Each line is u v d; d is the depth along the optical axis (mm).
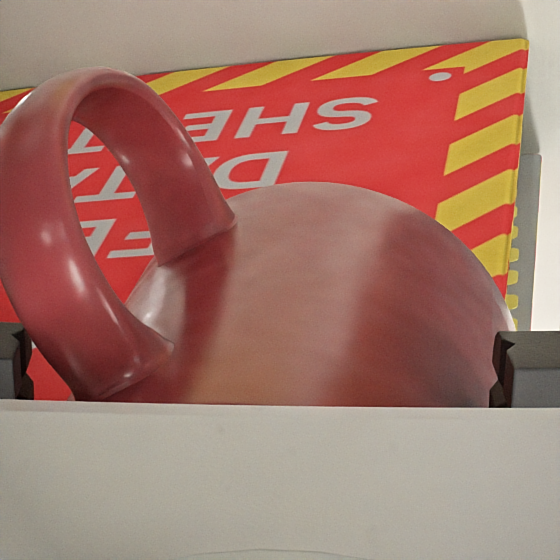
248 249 245
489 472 150
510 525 140
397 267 247
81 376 202
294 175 496
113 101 248
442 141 504
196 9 595
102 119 253
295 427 158
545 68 592
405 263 250
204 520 138
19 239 199
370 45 595
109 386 202
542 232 627
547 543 137
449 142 502
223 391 192
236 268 237
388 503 143
